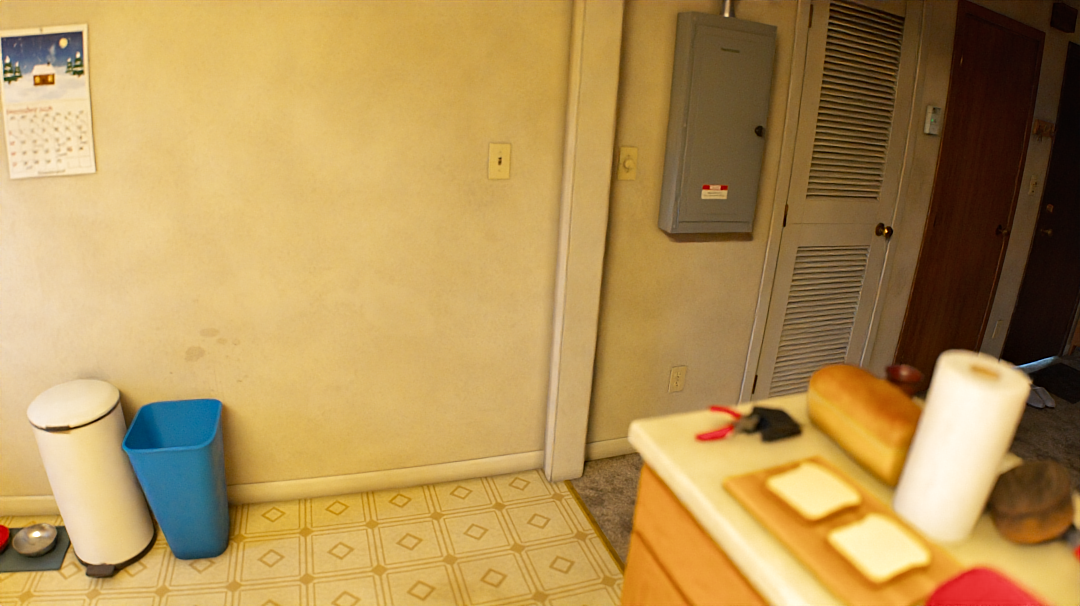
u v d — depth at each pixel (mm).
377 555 1871
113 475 1588
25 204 1505
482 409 2233
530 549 1950
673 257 2283
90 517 1552
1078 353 3764
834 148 2389
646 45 1974
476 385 2191
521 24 1824
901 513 749
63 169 1512
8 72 1371
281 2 1584
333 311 1934
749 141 2109
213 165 1670
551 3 1830
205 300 1786
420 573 1811
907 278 2780
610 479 2345
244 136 1674
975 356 730
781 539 713
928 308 2917
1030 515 647
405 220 1914
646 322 2340
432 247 1972
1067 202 3149
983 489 672
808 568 666
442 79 1806
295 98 1687
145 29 1480
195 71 1567
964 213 2792
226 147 1666
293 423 2012
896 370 1122
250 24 1576
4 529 1634
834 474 837
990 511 758
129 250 1659
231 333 1846
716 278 2381
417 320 2038
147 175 1612
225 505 1837
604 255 2185
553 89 1926
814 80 2233
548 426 2313
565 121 1975
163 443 1816
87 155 1526
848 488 782
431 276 2003
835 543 675
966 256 2905
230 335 1847
